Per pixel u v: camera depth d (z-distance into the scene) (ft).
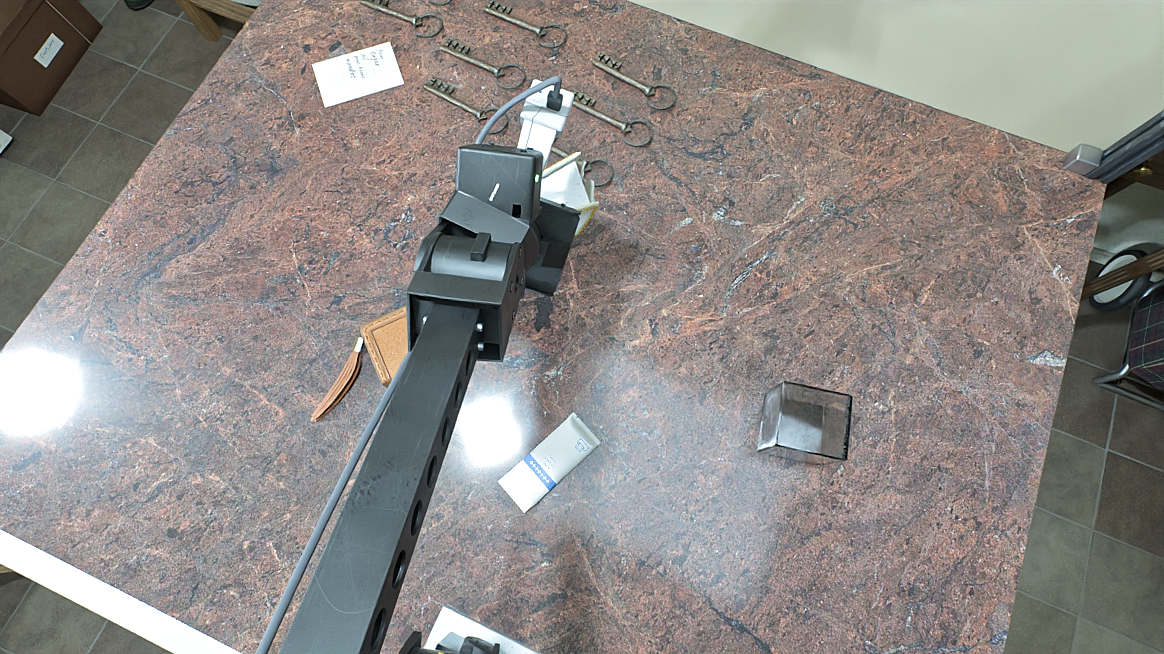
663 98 3.015
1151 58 2.391
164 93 6.101
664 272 2.749
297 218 2.828
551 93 1.619
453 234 1.596
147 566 2.397
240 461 2.511
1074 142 2.854
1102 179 2.856
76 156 5.894
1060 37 2.456
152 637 2.334
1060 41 2.470
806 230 2.808
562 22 3.148
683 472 2.495
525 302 2.708
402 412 1.122
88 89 6.112
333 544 0.939
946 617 2.341
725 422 2.554
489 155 1.537
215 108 2.999
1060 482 5.014
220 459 2.513
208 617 2.344
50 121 6.004
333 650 0.835
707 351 2.642
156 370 2.621
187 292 2.723
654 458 2.511
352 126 2.970
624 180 2.884
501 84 3.040
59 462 2.512
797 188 2.870
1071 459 5.067
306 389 2.596
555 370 2.619
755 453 2.517
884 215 2.829
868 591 2.366
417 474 1.033
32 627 4.715
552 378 2.609
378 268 2.756
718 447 2.524
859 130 2.960
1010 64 2.639
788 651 2.306
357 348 2.586
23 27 5.644
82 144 5.937
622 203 2.849
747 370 2.618
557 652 2.306
